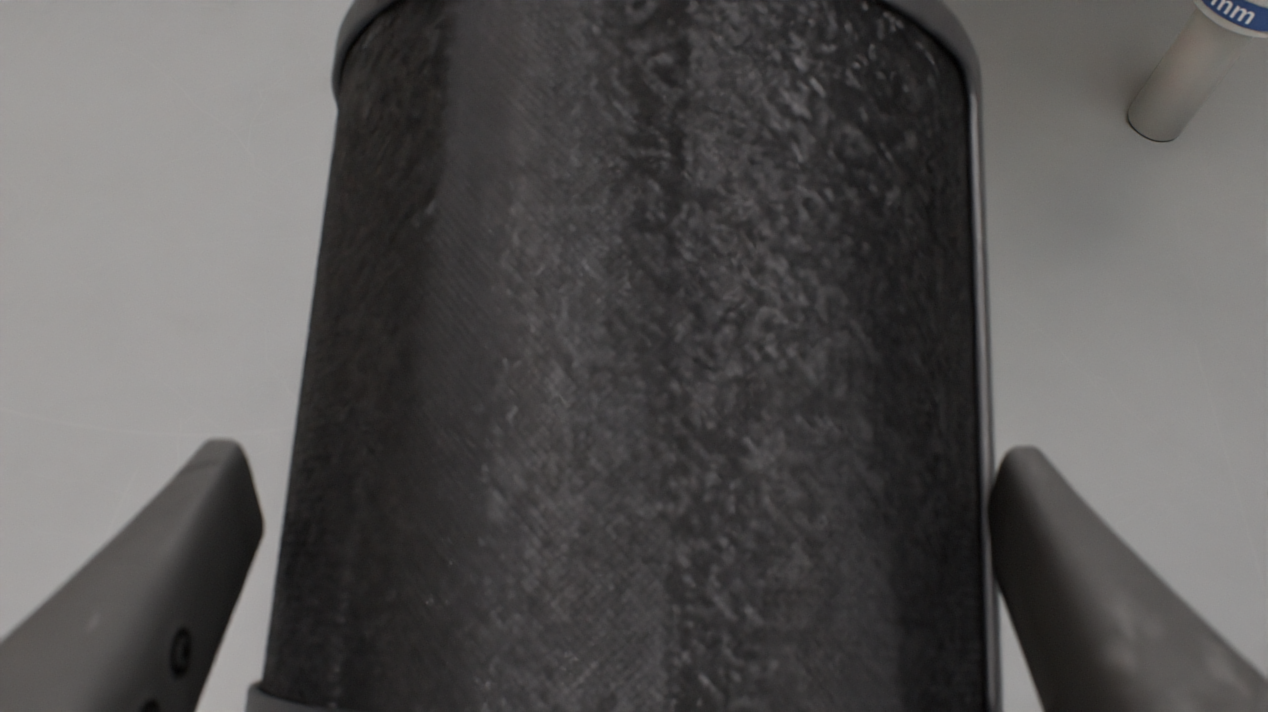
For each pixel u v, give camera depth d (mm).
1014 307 237
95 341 202
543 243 89
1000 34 293
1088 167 267
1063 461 215
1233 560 207
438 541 84
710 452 84
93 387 197
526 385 85
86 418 193
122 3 255
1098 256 249
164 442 193
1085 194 261
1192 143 277
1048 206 257
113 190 223
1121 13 306
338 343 98
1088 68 289
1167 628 77
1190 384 231
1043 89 282
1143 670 74
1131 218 258
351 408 94
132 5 255
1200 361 235
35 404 193
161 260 215
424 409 89
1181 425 225
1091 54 293
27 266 210
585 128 90
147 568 80
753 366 86
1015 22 297
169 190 225
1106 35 299
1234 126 283
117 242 216
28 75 238
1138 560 84
